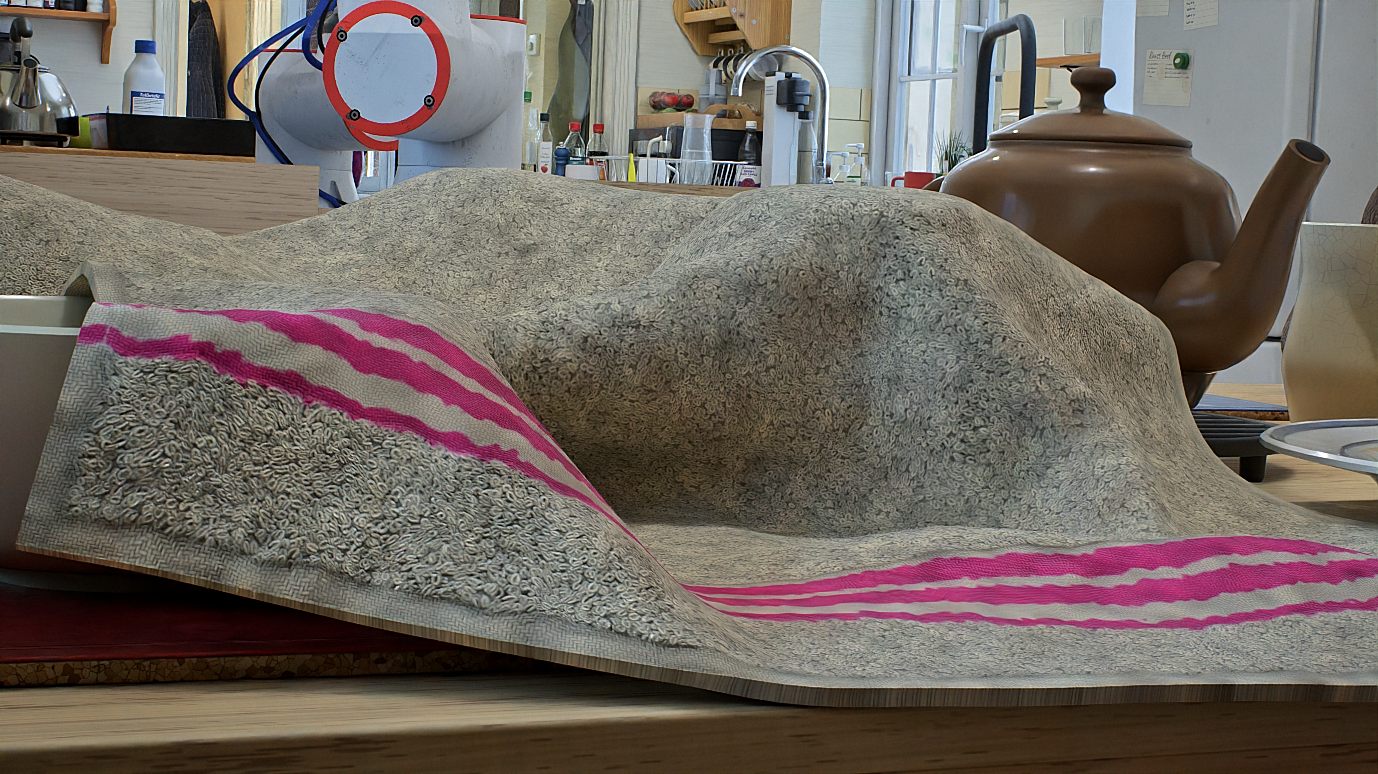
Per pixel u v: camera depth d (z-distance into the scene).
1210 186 0.967
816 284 0.691
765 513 0.695
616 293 0.684
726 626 0.504
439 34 2.025
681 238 0.911
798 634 0.518
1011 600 0.561
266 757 0.440
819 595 0.555
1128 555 0.589
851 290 0.695
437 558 0.490
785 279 0.688
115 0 7.007
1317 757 0.535
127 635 0.495
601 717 0.467
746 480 0.700
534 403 0.676
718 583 0.568
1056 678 0.504
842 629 0.525
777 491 0.699
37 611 0.519
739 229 0.710
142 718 0.447
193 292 0.633
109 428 0.485
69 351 0.500
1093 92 1.001
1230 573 0.583
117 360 0.491
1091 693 0.502
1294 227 0.913
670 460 0.699
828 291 0.692
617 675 0.507
